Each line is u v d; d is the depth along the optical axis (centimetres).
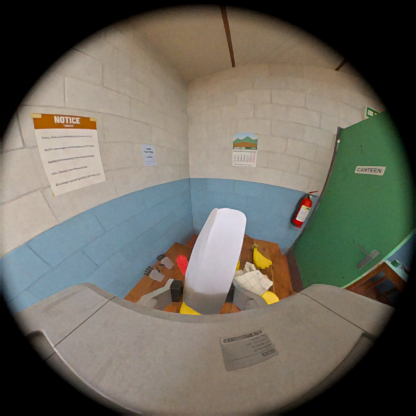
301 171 64.0
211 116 74.4
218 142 90.2
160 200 88.3
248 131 70.2
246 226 131.5
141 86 24.5
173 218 115.3
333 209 43.1
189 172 127.3
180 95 57.1
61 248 16.8
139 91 26.3
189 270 7.8
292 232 99.8
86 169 25.1
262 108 49.1
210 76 41.4
